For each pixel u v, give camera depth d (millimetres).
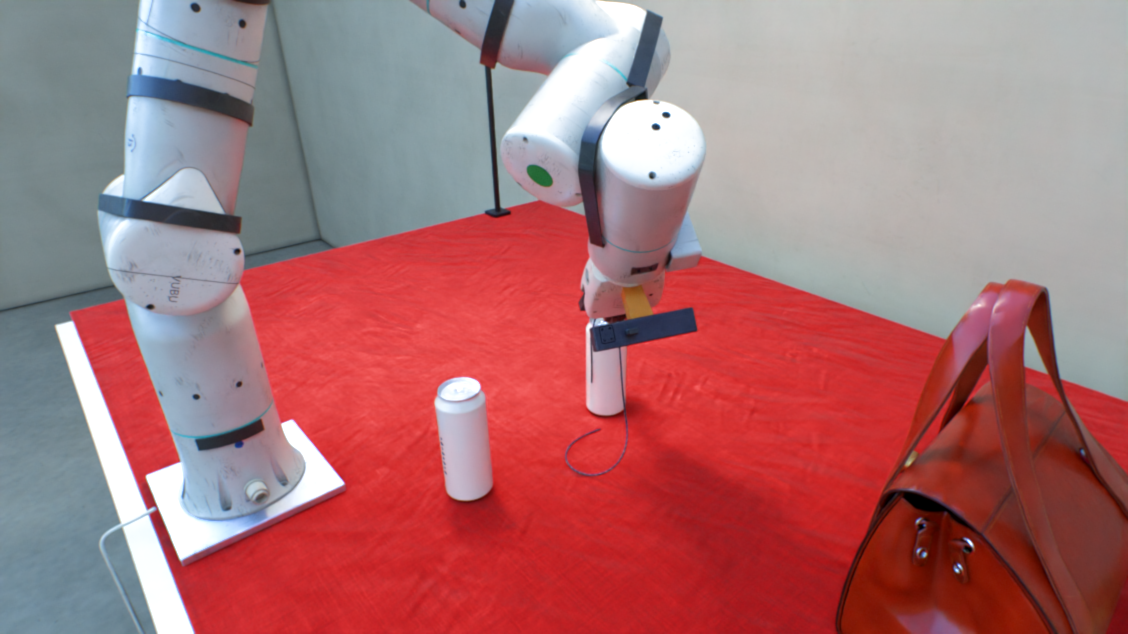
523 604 739
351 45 3162
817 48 1425
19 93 3212
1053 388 1132
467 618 724
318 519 861
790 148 1548
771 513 866
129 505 893
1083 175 1140
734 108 1631
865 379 1162
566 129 602
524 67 690
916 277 1415
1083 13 1074
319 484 903
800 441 1003
